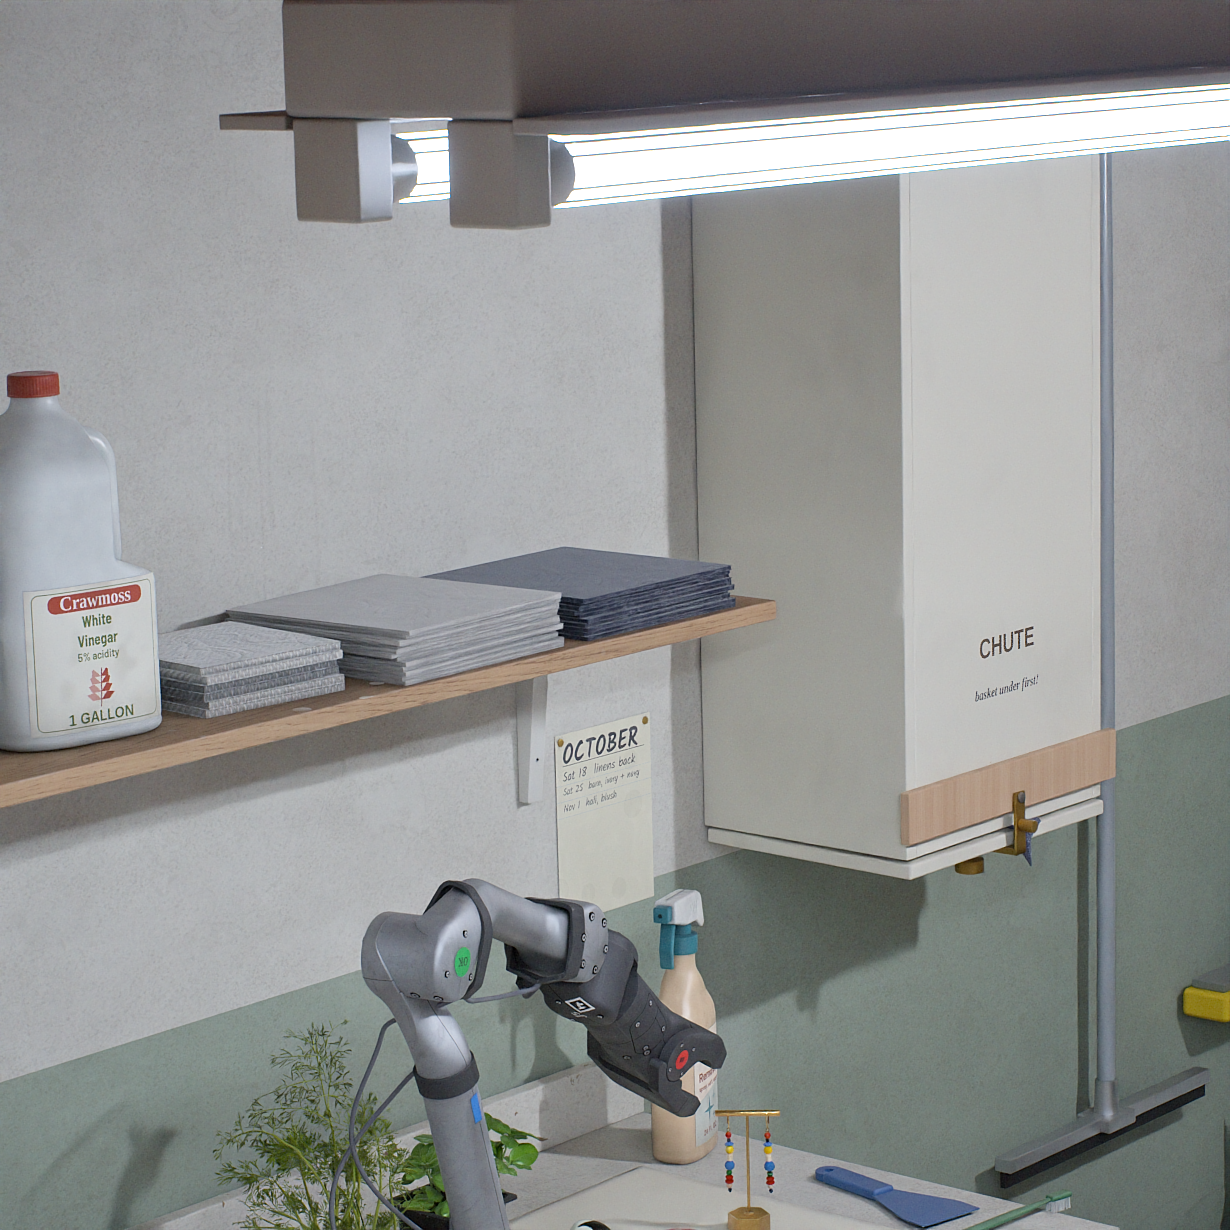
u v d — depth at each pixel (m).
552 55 1.309
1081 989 4.567
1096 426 3.965
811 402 3.769
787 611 3.834
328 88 1.357
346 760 3.532
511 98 1.299
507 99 1.299
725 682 3.905
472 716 3.662
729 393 3.839
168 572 3.331
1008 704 3.892
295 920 3.501
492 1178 2.964
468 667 3.281
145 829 3.342
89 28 3.192
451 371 3.587
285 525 3.437
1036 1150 4.423
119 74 3.224
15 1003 3.244
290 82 1.369
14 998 3.242
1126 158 4.452
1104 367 4.376
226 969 3.438
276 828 3.469
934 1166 4.362
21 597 2.950
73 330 3.215
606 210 3.736
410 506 3.563
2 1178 3.252
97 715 3.000
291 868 3.490
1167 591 4.623
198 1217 3.402
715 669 3.911
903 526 3.717
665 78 1.357
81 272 3.215
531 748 3.706
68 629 2.971
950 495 3.772
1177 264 4.563
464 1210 2.966
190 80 3.288
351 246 3.465
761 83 1.400
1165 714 4.650
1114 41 1.580
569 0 1.313
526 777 3.714
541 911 3.022
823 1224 3.528
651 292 3.803
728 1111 3.495
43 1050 3.274
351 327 3.476
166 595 3.332
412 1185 3.622
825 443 3.766
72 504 2.959
